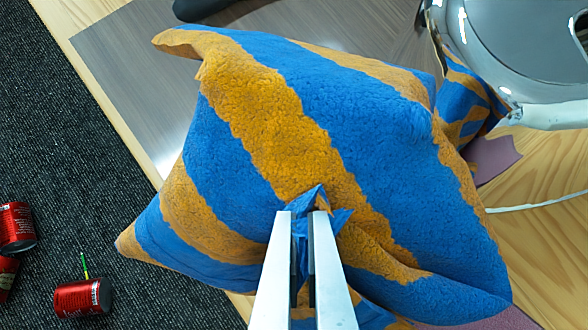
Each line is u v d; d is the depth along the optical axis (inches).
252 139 7.73
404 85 7.95
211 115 7.98
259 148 7.71
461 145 12.64
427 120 7.25
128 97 19.42
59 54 60.15
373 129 7.23
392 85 7.72
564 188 14.71
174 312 49.48
